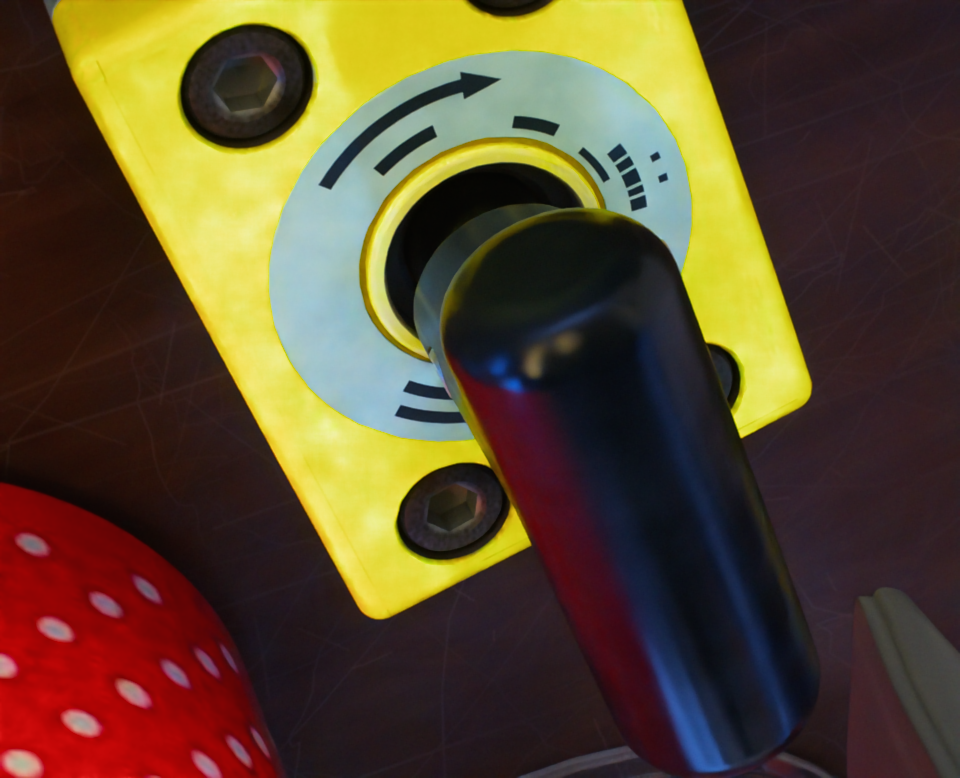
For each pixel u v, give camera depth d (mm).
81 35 229
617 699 227
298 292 247
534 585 378
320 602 366
